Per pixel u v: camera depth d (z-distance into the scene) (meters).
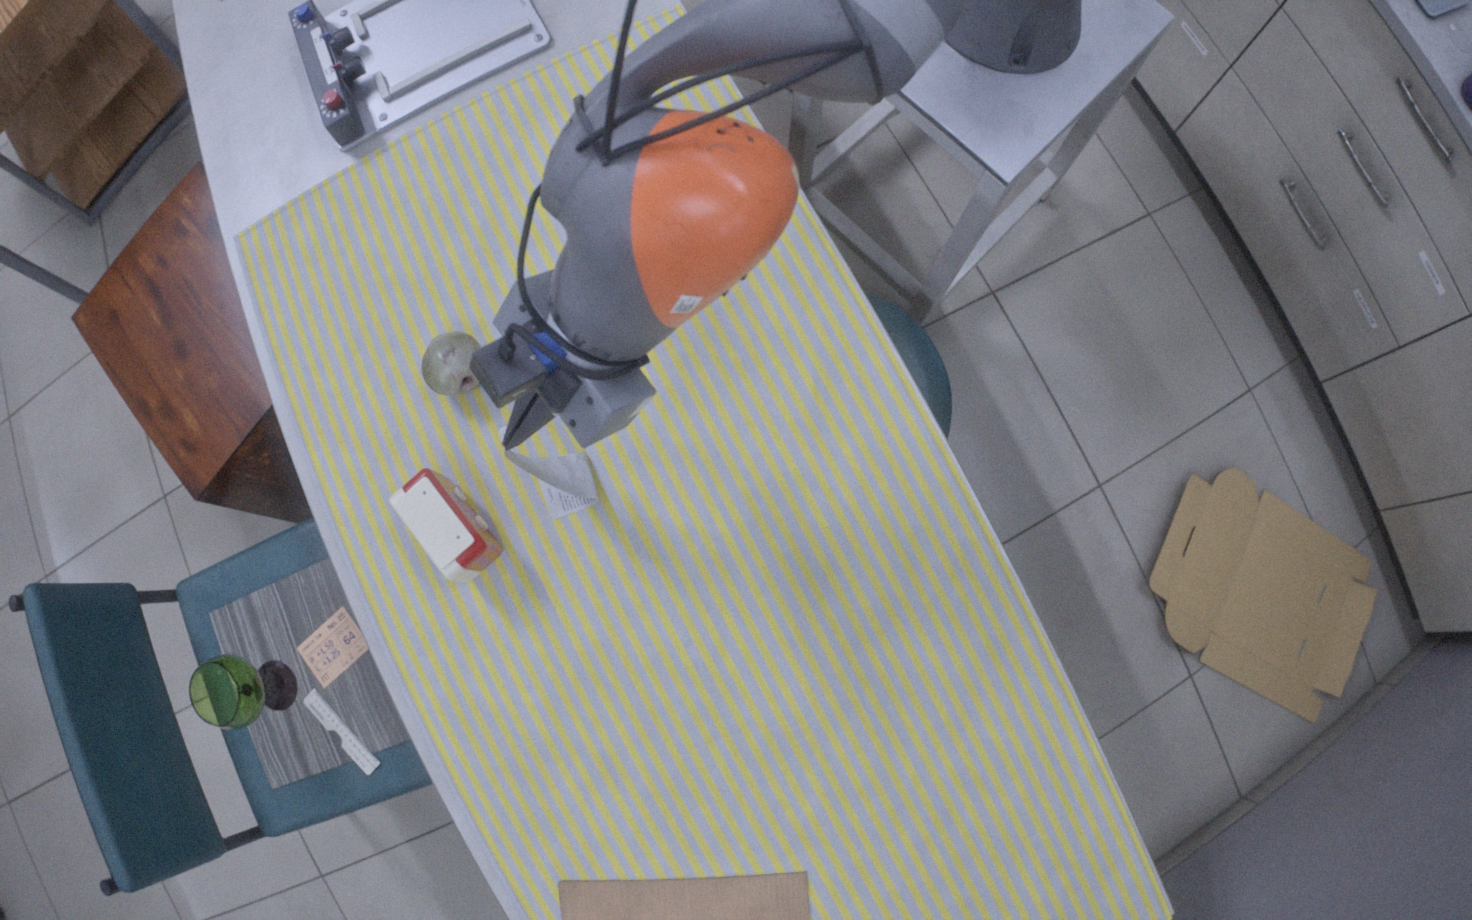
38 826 1.621
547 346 0.668
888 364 1.014
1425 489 1.441
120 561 1.733
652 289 0.583
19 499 1.760
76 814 1.630
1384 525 1.690
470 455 1.002
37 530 1.746
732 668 0.961
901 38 0.522
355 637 1.220
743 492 0.992
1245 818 1.541
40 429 1.788
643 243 0.553
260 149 1.076
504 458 1.001
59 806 1.632
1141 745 1.653
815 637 0.965
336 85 1.017
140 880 0.865
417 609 0.973
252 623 1.224
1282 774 1.592
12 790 1.635
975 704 0.950
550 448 1.002
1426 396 1.348
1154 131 1.878
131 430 1.784
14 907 1.578
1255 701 1.660
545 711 0.954
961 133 1.120
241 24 1.117
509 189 1.055
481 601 0.975
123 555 1.736
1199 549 1.685
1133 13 1.158
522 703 0.956
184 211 1.225
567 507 0.990
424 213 1.052
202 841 1.013
